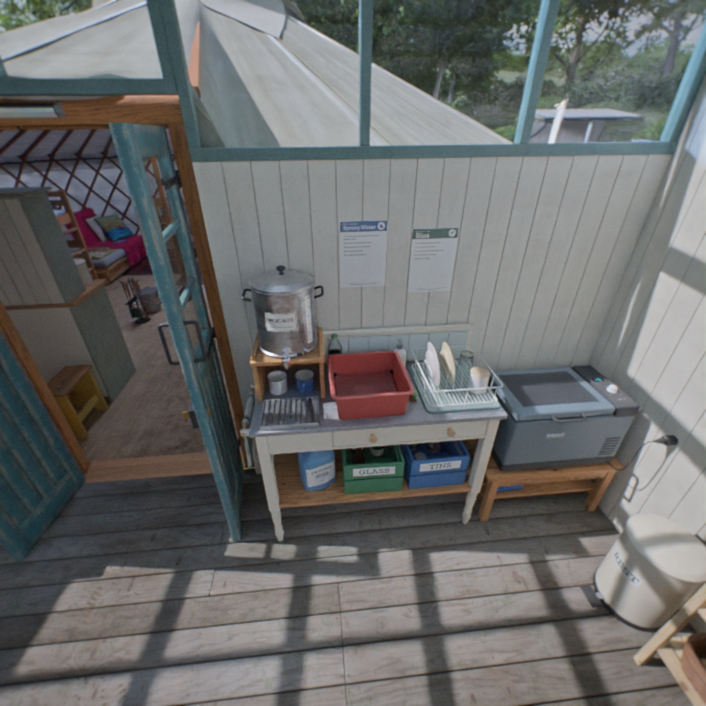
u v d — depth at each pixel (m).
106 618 1.586
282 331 1.442
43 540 1.896
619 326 1.825
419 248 1.612
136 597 1.657
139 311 3.979
